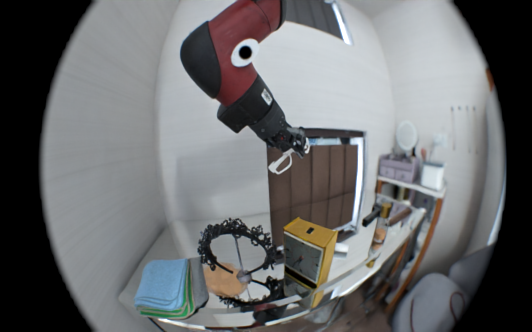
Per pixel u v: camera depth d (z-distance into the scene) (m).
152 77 0.326
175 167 0.434
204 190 0.474
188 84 0.405
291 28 0.466
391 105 0.698
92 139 0.100
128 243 0.188
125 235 0.186
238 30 0.128
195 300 0.151
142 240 0.255
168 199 0.438
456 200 0.237
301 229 0.237
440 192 0.273
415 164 0.443
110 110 0.151
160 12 0.206
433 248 0.348
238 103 0.200
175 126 0.416
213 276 0.226
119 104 0.183
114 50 0.094
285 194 0.619
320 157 0.638
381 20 0.494
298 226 0.247
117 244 0.145
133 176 0.268
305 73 0.513
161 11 0.208
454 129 0.244
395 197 0.757
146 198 0.326
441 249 0.276
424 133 0.491
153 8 0.155
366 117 0.630
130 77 0.203
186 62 0.131
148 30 0.197
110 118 0.156
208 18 0.366
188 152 0.442
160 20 0.235
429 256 0.361
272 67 0.477
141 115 0.302
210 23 0.114
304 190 0.641
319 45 0.511
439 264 0.247
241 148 0.491
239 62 0.155
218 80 0.158
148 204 0.333
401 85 0.592
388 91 0.678
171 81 0.382
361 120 0.621
